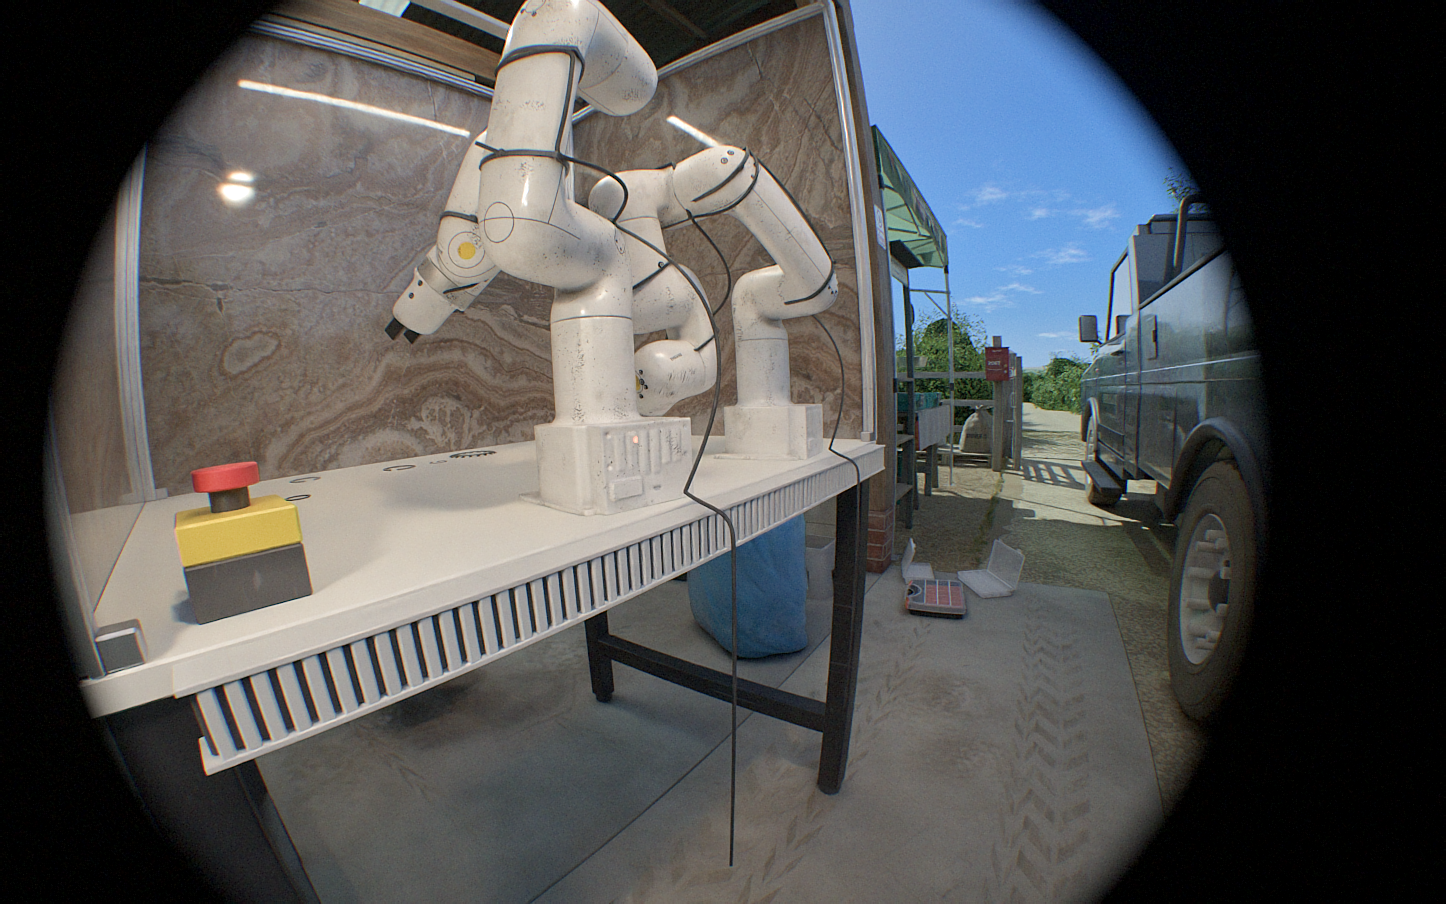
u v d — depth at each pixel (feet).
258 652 0.620
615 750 4.126
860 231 2.786
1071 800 2.747
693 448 2.996
